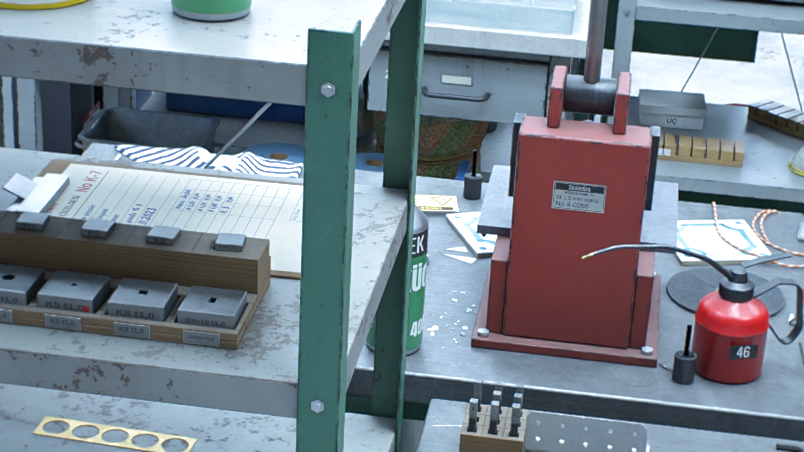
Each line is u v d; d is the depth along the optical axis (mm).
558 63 3448
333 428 1473
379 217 1790
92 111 4373
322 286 1421
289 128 4547
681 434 1915
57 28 1403
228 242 1579
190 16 1436
